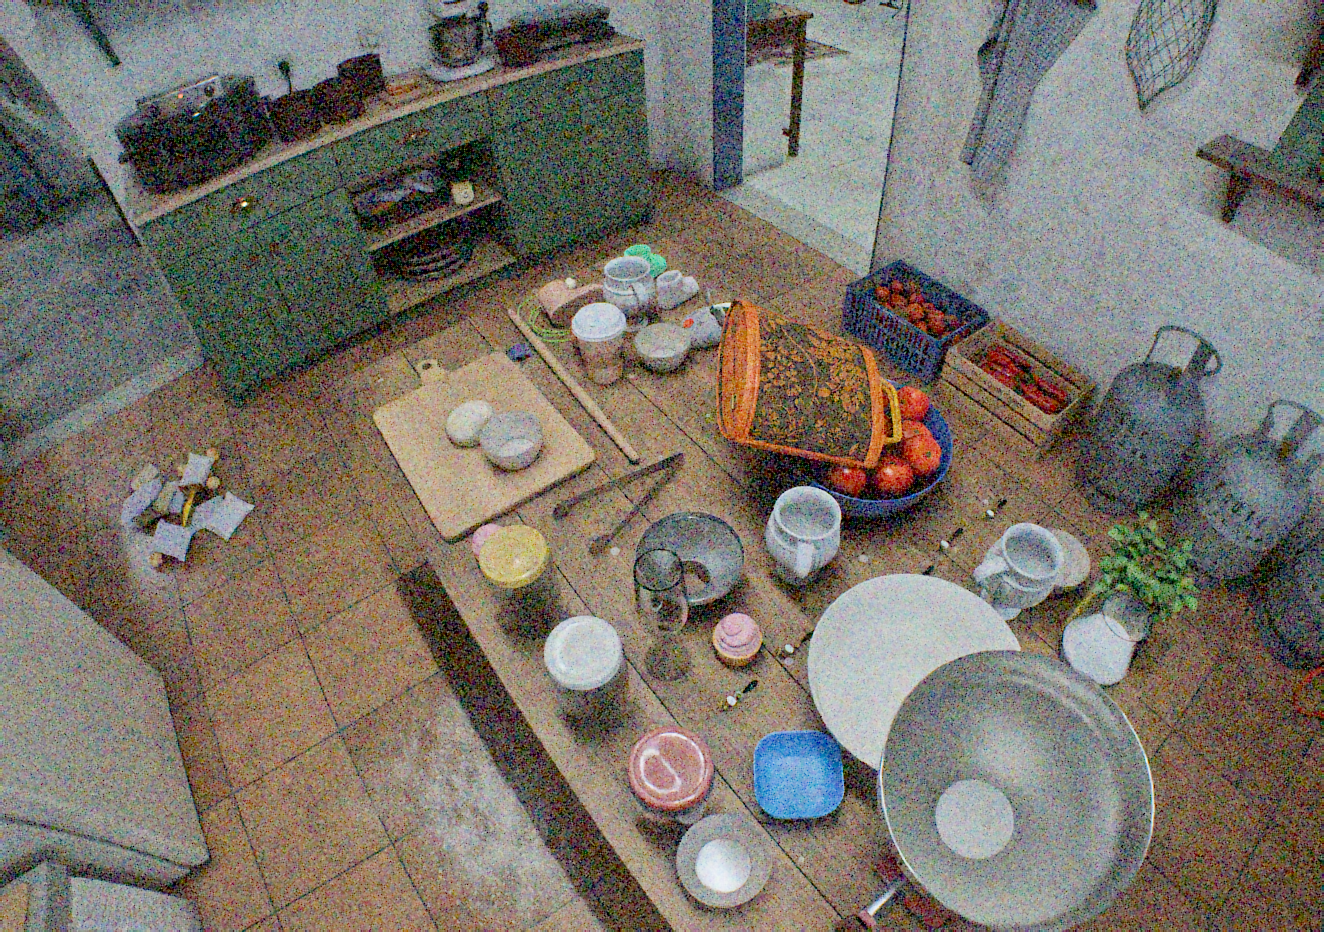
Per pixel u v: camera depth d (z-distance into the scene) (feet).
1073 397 6.987
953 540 3.185
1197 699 4.944
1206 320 5.338
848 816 2.385
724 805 2.436
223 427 7.526
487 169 8.266
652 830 2.381
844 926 1.769
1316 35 3.703
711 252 9.488
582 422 3.777
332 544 6.344
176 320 9.227
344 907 4.188
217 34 6.091
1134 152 5.146
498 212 8.690
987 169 6.100
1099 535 6.129
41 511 6.728
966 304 7.652
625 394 3.914
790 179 11.022
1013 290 7.101
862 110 13.329
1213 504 5.094
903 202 7.760
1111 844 1.373
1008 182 6.448
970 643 2.677
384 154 6.945
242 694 5.285
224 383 8.087
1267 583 5.623
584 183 8.851
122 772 3.766
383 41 7.337
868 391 3.021
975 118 5.965
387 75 7.664
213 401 7.861
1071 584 2.922
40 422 7.844
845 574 3.087
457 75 7.086
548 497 3.435
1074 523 6.238
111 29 5.489
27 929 2.809
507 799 4.767
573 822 4.661
